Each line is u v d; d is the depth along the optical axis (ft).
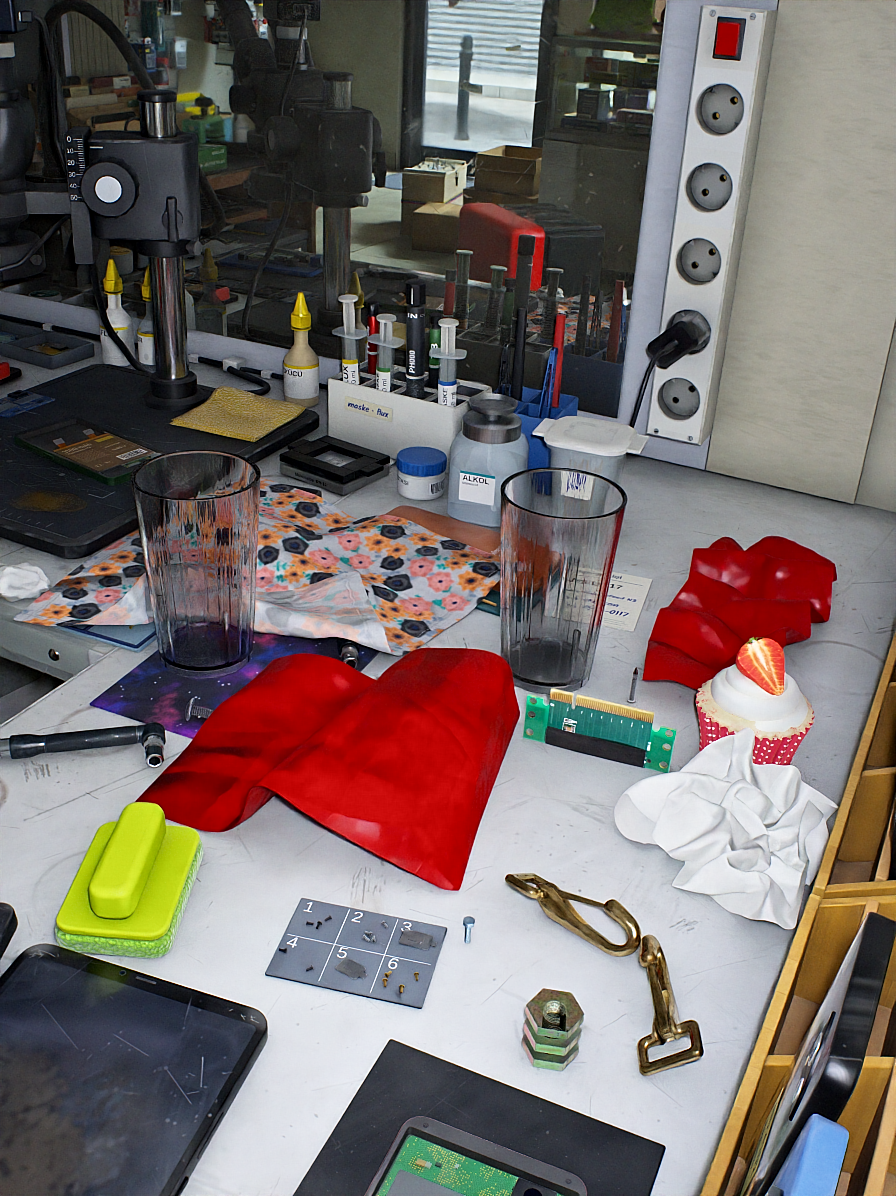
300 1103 1.552
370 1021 1.682
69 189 3.330
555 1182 1.429
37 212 3.358
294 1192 1.430
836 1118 0.951
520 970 1.783
